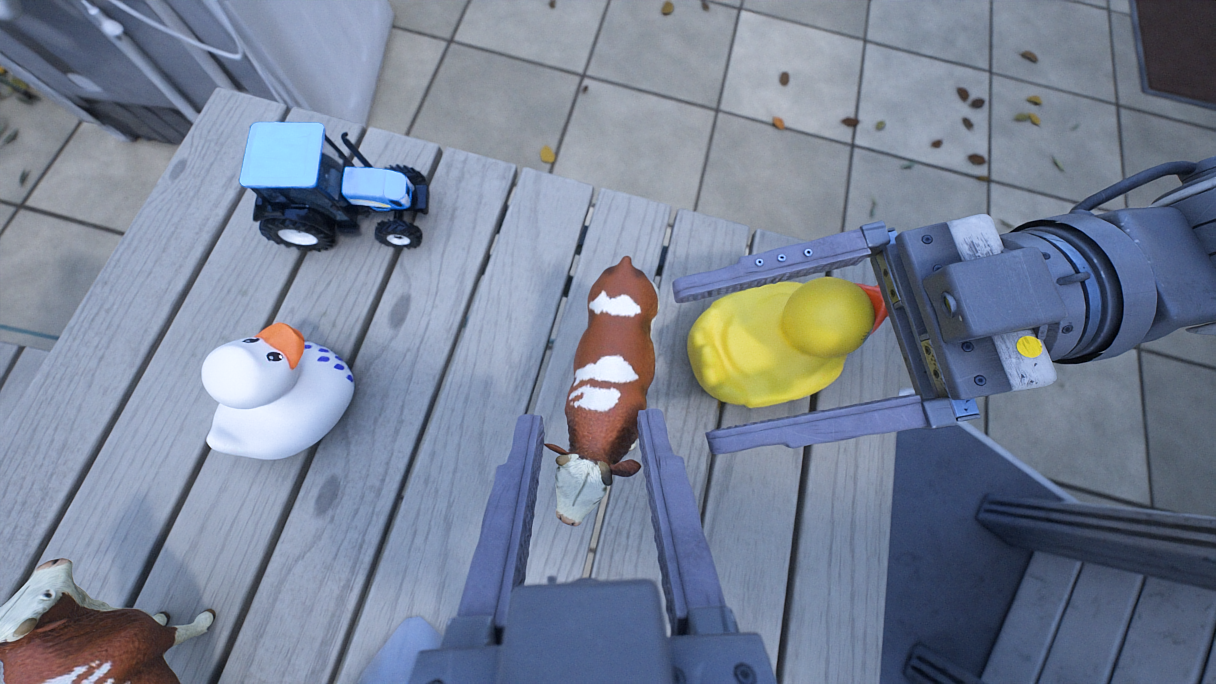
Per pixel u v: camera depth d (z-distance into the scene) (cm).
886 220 120.7
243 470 28.9
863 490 30.8
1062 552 68.9
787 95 130.3
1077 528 63.6
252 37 79.2
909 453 81.6
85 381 29.8
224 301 31.8
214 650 26.2
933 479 80.5
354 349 31.8
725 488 30.3
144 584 27.6
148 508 28.0
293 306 32.0
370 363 31.2
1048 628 68.5
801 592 28.8
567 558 28.6
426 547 28.3
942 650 73.1
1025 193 125.8
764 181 121.8
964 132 130.4
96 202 109.0
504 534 14.1
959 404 19.6
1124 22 146.5
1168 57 142.2
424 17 130.2
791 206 120.1
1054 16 145.5
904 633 73.4
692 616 11.4
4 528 27.2
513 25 131.4
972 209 123.4
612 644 8.0
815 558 29.4
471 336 32.1
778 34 136.5
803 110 129.1
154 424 29.3
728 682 9.3
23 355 54.4
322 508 28.5
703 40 134.2
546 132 122.0
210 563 27.3
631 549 28.9
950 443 82.5
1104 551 61.5
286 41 87.0
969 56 138.5
